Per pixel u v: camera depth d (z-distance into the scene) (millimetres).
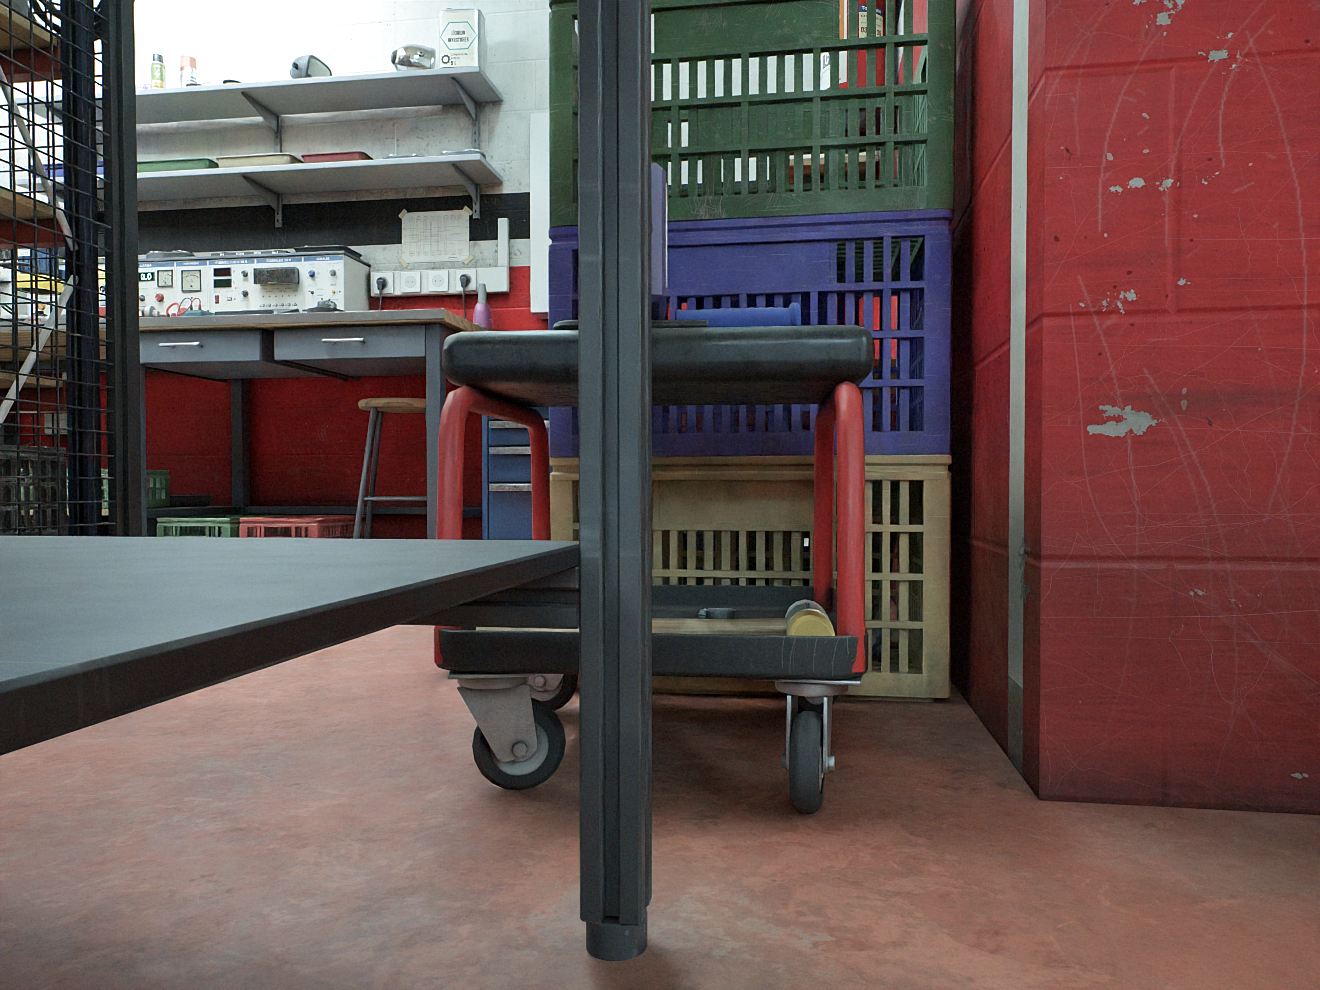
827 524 1024
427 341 3067
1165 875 609
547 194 3541
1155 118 730
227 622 210
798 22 1097
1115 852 646
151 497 3516
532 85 3683
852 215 1085
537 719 771
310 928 535
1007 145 882
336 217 3823
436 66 3743
